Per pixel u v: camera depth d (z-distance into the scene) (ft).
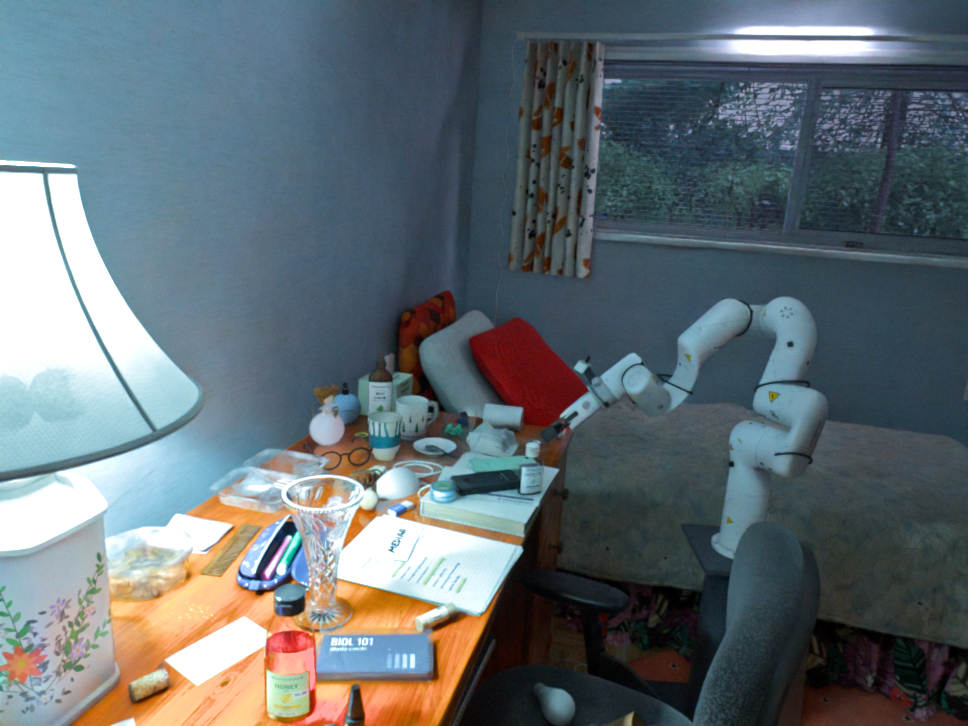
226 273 4.945
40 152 3.406
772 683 2.713
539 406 7.995
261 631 3.278
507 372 8.011
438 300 8.863
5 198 2.164
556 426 5.704
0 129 3.194
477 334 8.213
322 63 5.856
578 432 8.462
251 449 5.533
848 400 9.694
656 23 9.302
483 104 10.148
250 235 5.168
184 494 4.795
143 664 3.017
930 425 9.482
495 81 10.030
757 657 2.720
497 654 5.519
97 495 2.775
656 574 7.072
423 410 5.726
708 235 9.944
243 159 4.973
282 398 5.897
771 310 5.136
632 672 4.699
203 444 4.931
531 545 5.229
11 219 2.180
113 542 4.202
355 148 6.628
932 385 9.366
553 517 5.851
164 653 3.092
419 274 8.729
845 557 6.640
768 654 2.733
